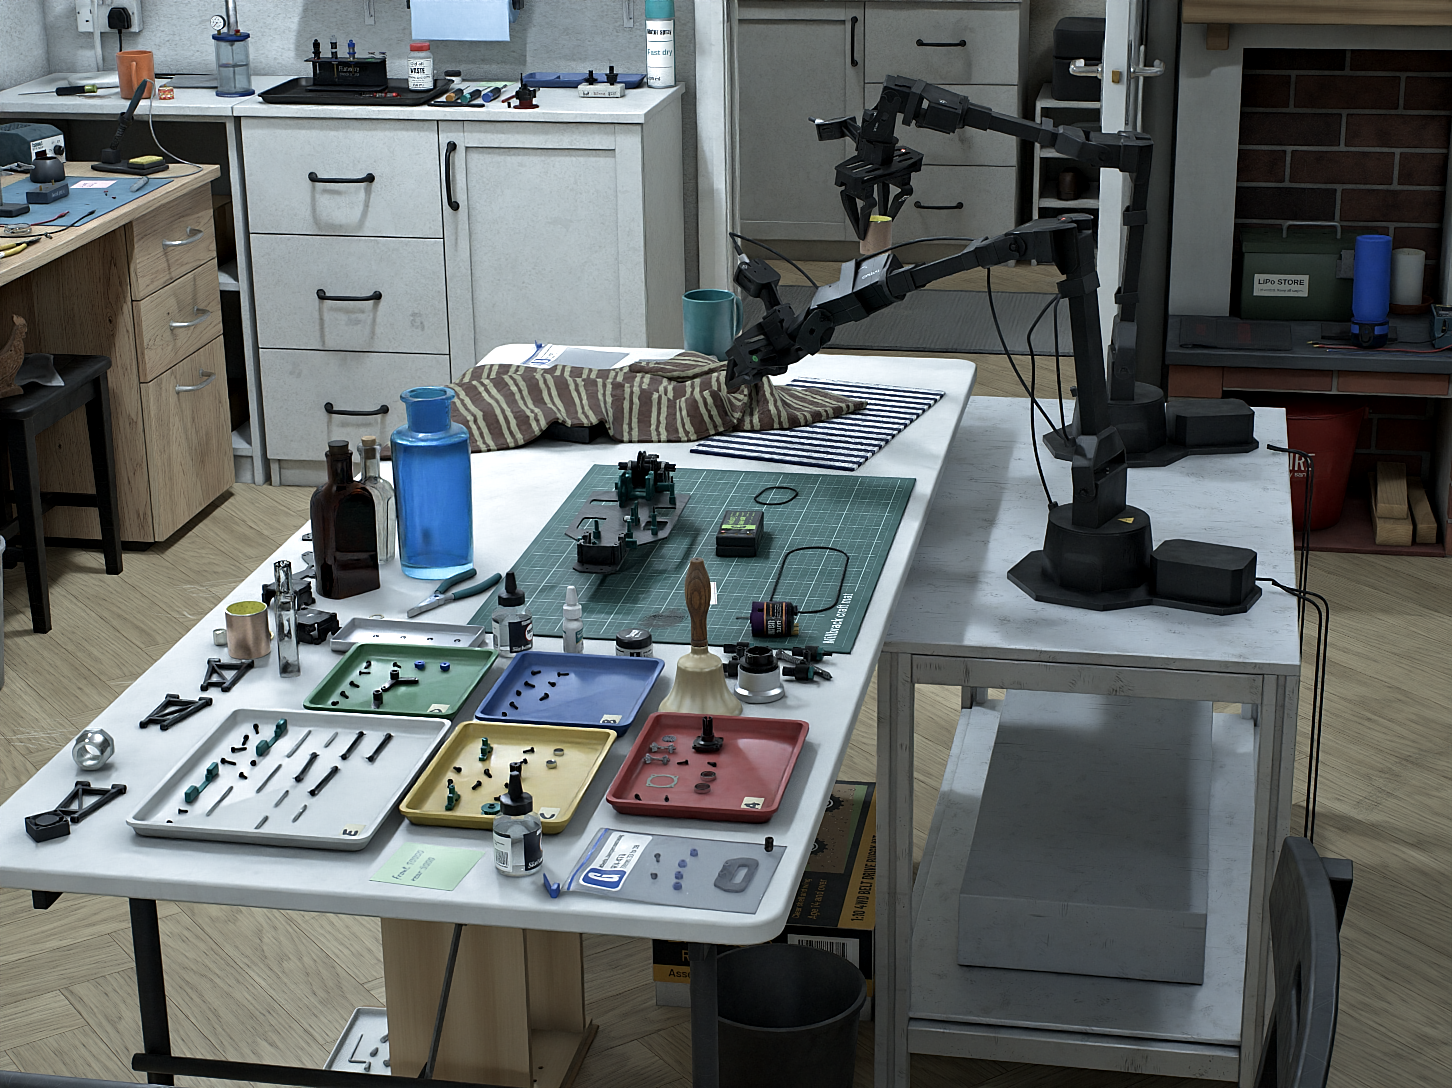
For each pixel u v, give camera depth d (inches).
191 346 205.64
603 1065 126.78
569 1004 127.84
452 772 90.61
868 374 142.21
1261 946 114.57
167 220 199.61
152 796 87.85
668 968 131.42
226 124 209.23
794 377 141.83
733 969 118.54
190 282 204.79
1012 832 129.29
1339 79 205.39
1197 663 110.38
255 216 210.61
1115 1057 117.70
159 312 198.93
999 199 293.45
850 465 125.25
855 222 138.05
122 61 209.96
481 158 205.53
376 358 212.80
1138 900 121.92
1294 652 110.72
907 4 288.00
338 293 211.49
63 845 85.69
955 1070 125.84
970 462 138.19
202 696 98.19
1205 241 203.58
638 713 95.94
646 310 207.35
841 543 114.12
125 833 86.52
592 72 208.76
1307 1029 60.38
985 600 117.51
